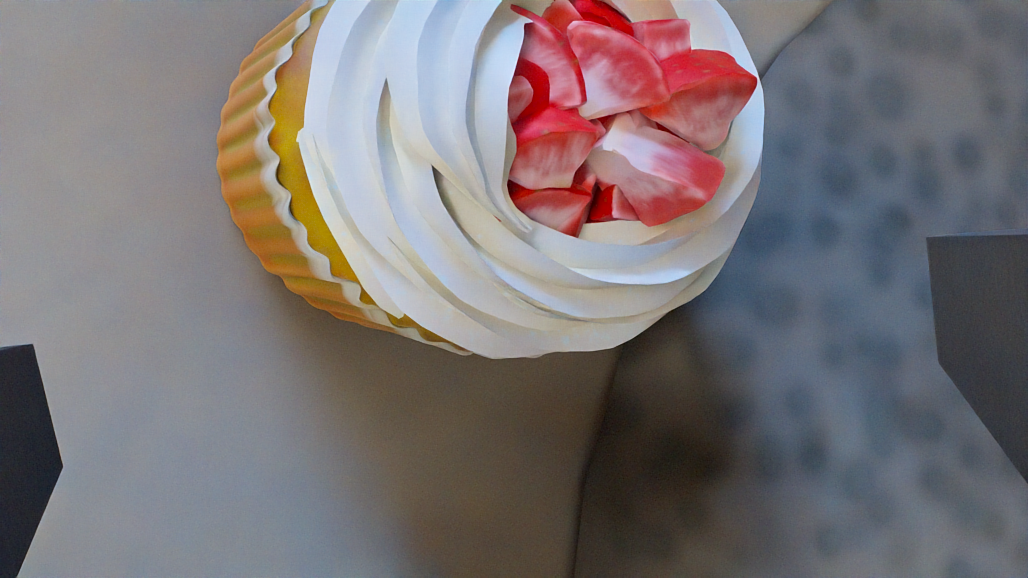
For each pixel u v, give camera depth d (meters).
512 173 0.215
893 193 0.310
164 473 0.236
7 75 0.231
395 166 0.213
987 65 0.327
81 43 0.237
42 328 0.229
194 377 0.240
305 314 0.250
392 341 0.257
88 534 0.229
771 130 0.296
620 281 0.224
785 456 0.289
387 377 0.256
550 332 0.229
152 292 0.238
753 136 0.238
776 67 0.301
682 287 0.236
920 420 0.306
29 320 0.228
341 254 0.222
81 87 0.236
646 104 0.222
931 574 0.303
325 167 0.218
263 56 0.239
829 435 0.294
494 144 0.208
